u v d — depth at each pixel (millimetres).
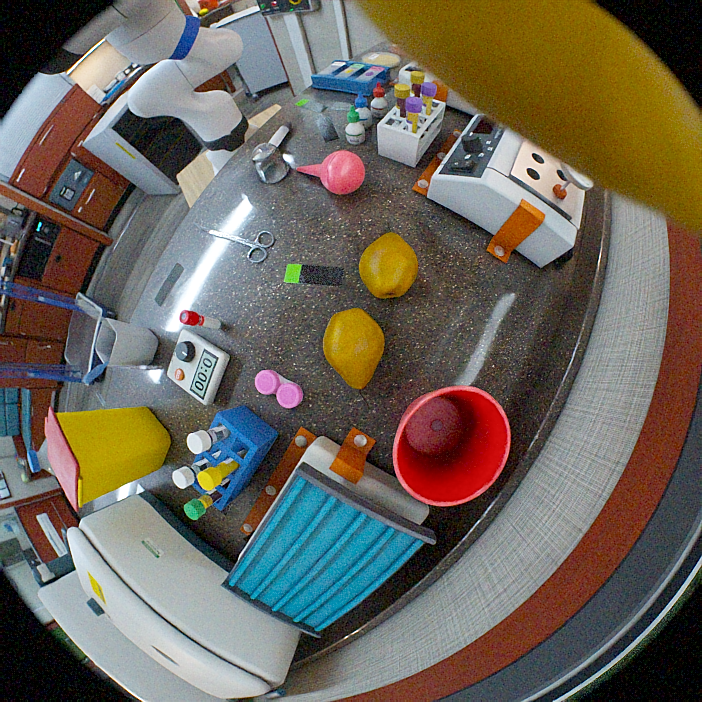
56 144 488
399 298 304
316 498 199
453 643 113
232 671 96
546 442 220
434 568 219
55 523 957
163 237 1397
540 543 139
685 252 80
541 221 208
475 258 298
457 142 259
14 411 952
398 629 184
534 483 200
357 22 569
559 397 221
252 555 194
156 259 1387
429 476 233
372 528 192
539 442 219
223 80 1326
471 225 302
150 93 200
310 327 311
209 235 339
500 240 286
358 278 310
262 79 1250
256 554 194
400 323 301
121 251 1452
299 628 175
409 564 267
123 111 604
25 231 583
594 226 249
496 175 217
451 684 63
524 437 240
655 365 111
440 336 296
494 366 287
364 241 313
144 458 260
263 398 310
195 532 306
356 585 187
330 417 301
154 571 176
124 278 1418
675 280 96
